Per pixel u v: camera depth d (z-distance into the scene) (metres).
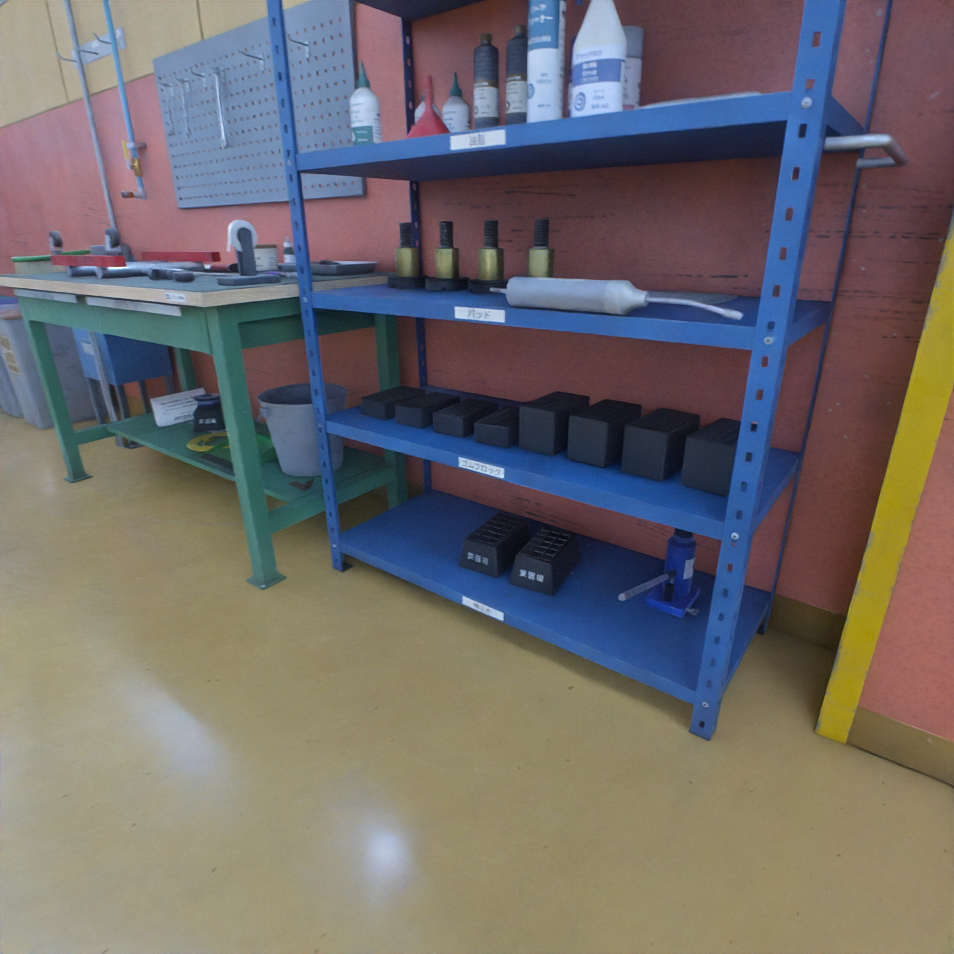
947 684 0.994
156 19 2.155
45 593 1.650
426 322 1.829
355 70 1.680
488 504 1.913
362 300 1.344
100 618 1.540
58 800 1.038
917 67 0.990
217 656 1.398
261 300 1.429
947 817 0.986
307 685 1.307
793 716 1.204
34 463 2.607
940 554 0.942
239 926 0.845
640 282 1.395
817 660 1.360
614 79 0.972
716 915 0.852
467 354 1.772
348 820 1.003
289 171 1.350
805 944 0.813
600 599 1.423
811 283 1.187
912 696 1.034
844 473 1.260
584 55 0.975
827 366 1.216
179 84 2.162
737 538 0.985
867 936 0.820
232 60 1.956
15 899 0.878
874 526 0.985
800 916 0.848
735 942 0.818
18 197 3.395
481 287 1.370
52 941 0.824
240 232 1.423
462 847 0.956
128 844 0.962
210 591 1.654
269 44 1.835
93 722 1.208
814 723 1.186
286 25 1.770
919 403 0.894
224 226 2.292
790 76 1.100
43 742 1.159
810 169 0.768
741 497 0.961
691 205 1.275
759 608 1.380
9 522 2.066
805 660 1.361
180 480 2.406
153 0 2.132
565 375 1.595
